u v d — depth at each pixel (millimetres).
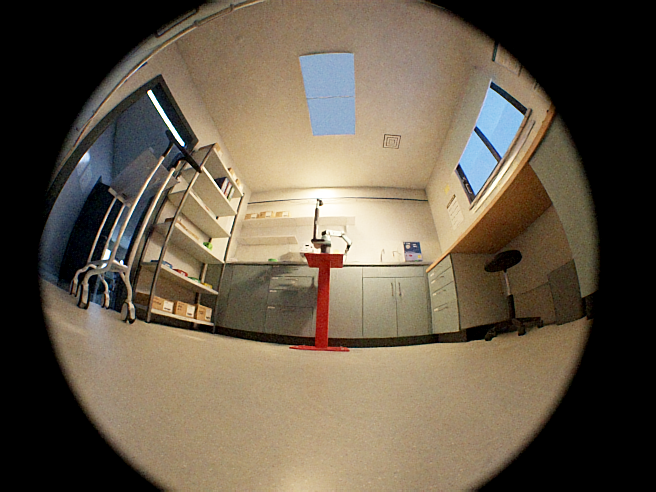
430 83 1363
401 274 1978
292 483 64
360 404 239
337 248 2863
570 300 335
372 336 1770
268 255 2944
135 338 391
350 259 2774
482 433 79
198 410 147
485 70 715
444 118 1763
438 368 439
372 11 662
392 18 696
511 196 703
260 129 2245
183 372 272
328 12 737
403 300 1868
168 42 195
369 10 656
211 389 231
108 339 243
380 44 1055
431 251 2674
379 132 2219
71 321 170
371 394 288
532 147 389
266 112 1994
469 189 1818
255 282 2126
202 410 151
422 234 2799
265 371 456
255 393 262
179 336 836
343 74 1469
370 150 2536
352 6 636
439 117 1775
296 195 3355
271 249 2979
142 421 75
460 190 1968
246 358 631
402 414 182
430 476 53
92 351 135
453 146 1830
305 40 1088
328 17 801
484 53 552
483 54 575
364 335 1784
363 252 2793
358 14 729
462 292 1306
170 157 2463
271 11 687
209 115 1891
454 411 150
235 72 1384
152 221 1350
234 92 1649
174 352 418
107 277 5332
